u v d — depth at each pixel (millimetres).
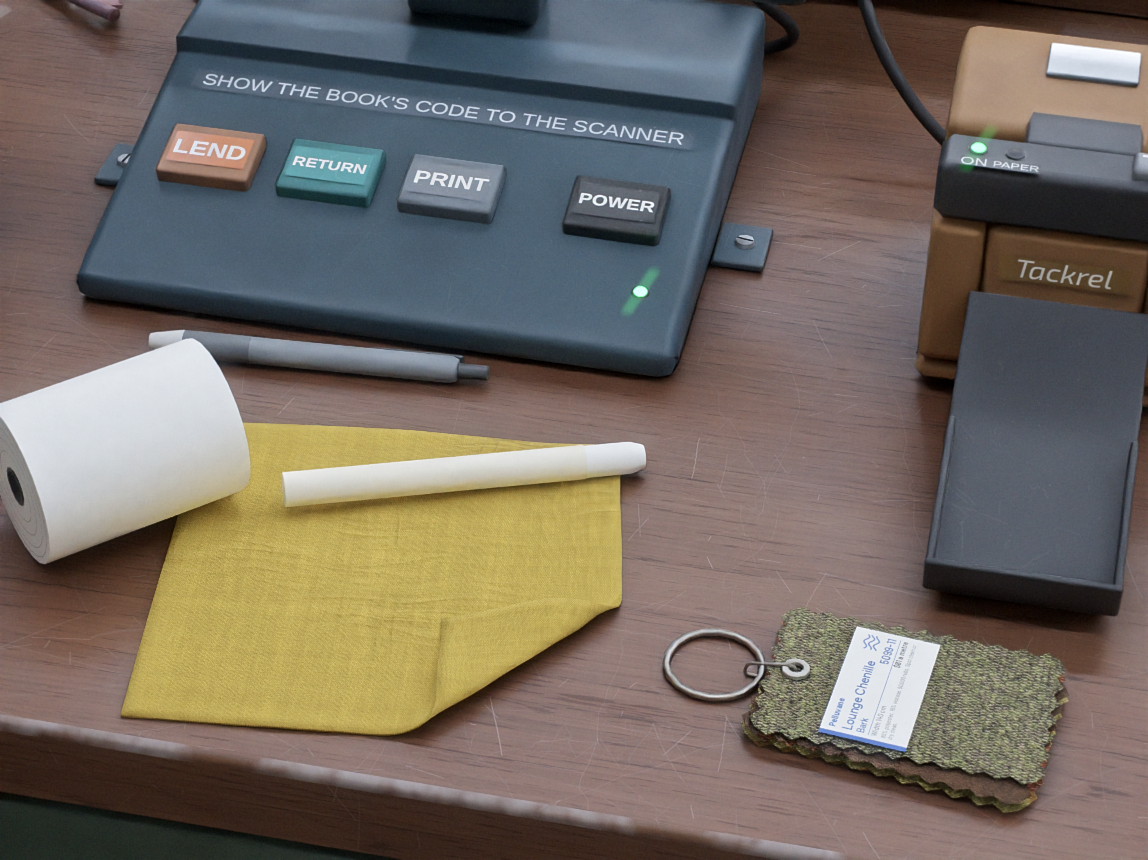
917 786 952
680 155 1190
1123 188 1053
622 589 1029
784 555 1045
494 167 1179
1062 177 1057
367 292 1142
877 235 1212
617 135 1199
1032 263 1078
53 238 1201
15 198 1224
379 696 980
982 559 1024
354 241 1161
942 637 1000
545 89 1214
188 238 1165
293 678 987
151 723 970
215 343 1127
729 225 1209
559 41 1238
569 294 1138
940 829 936
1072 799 948
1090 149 1070
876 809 943
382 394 1118
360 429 1098
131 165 1195
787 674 981
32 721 971
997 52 1114
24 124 1271
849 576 1036
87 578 1029
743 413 1112
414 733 968
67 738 968
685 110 1206
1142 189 1052
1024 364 1070
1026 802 943
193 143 1192
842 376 1132
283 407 1111
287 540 1046
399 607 1017
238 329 1151
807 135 1274
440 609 1016
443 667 982
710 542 1050
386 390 1120
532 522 1056
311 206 1175
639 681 990
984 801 943
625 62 1225
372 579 1029
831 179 1246
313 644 1001
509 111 1210
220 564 1034
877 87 1308
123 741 965
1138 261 1068
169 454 1016
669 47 1235
